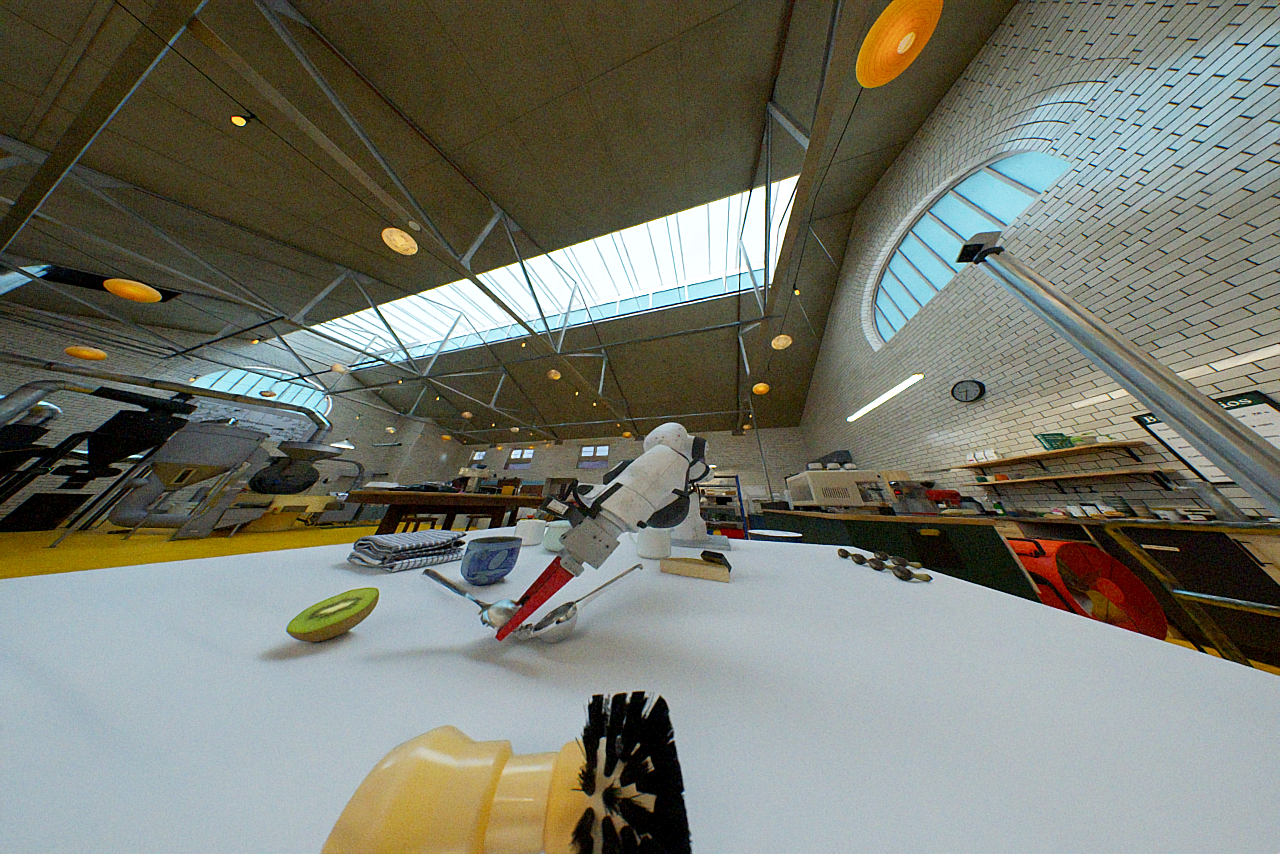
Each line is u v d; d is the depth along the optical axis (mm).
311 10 2072
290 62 2347
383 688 179
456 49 2352
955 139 3009
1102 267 2048
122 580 379
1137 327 1917
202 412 7573
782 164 3790
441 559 523
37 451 4656
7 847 95
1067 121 2141
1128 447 2021
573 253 6436
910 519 1443
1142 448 1956
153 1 1969
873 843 103
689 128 3192
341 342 5022
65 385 4580
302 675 190
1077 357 2239
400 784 90
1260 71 1427
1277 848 105
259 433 4571
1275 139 1409
